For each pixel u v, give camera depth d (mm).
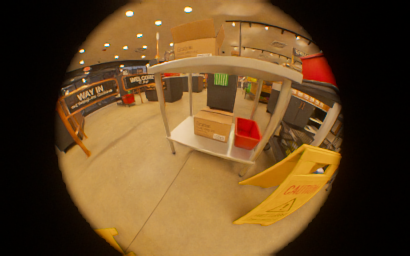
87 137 940
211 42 348
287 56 2061
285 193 155
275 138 738
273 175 279
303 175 119
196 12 1010
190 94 892
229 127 564
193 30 306
